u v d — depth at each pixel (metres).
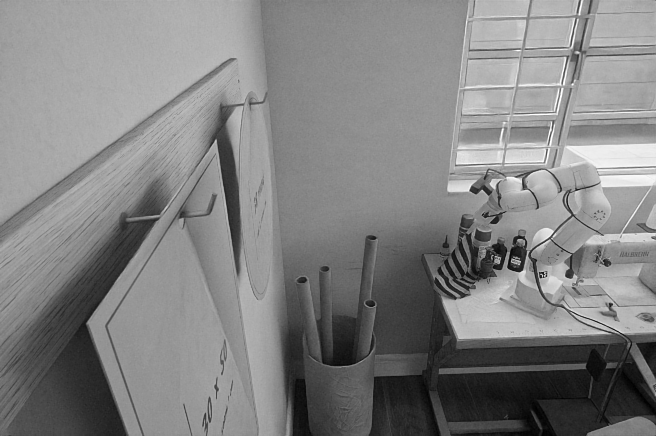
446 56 1.560
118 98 0.411
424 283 2.026
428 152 1.727
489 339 1.450
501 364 2.088
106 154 0.365
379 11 1.487
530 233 1.912
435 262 1.868
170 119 0.500
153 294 0.307
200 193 0.433
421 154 1.730
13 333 0.239
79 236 0.306
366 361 1.713
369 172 1.761
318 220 1.859
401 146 1.713
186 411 0.370
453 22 1.508
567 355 2.075
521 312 1.564
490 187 1.510
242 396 0.610
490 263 1.674
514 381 2.227
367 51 1.546
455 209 1.848
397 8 1.484
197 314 0.410
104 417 0.367
